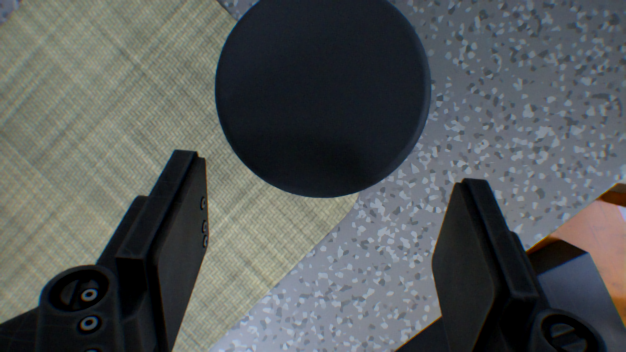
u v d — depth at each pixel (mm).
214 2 198
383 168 148
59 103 205
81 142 206
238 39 147
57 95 205
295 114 148
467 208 109
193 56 201
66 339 73
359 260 205
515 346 87
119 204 207
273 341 210
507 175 199
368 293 206
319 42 146
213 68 200
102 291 84
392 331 206
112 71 203
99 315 78
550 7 193
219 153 203
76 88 204
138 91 203
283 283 207
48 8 202
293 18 146
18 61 205
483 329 94
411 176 201
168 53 201
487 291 92
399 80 146
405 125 147
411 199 202
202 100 202
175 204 101
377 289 205
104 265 94
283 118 148
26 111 206
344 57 146
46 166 208
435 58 197
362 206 203
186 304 114
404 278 204
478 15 195
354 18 145
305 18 146
